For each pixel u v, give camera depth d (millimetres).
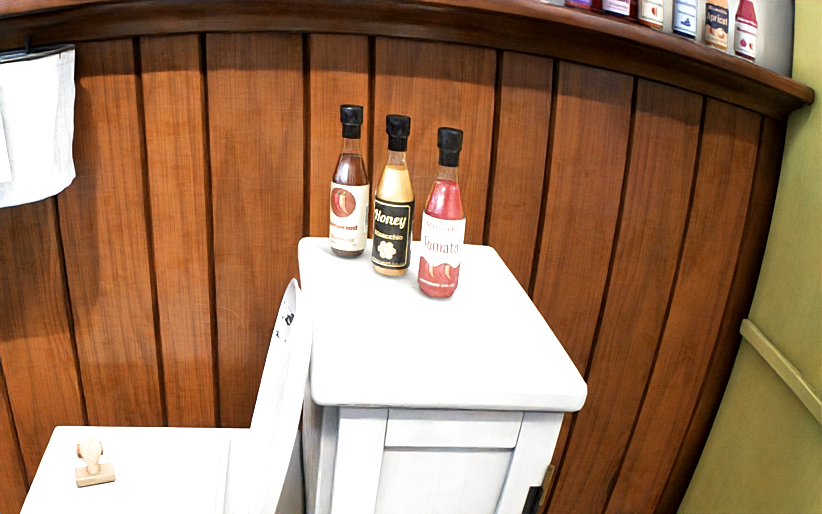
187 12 777
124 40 838
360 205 778
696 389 1074
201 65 860
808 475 785
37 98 740
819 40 575
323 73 848
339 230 801
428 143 892
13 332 1130
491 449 663
